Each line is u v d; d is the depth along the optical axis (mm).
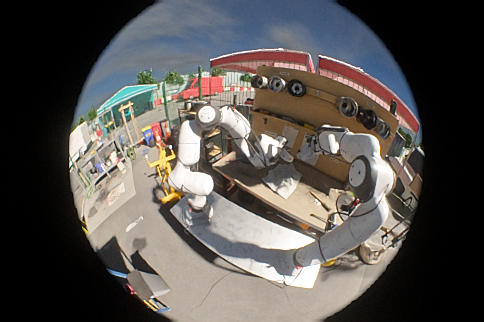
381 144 416
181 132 439
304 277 320
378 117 359
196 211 586
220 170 908
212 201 787
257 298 478
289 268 369
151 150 2468
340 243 168
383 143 396
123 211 925
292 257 397
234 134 537
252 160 665
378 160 131
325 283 448
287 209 649
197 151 485
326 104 668
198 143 488
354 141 239
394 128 256
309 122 839
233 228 633
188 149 446
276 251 505
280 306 337
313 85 658
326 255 189
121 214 859
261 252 504
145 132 2339
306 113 819
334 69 1114
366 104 416
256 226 654
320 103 698
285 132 1034
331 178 883
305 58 1338
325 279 504
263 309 328
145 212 1121
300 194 746
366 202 140
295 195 740
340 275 445
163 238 920
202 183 465
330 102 637
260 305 386
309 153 608
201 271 715
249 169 942
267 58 1768
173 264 678
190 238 1043
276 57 1652
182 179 458
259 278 713
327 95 614
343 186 786
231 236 586
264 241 566
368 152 178
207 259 864
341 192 734
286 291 519
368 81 728
